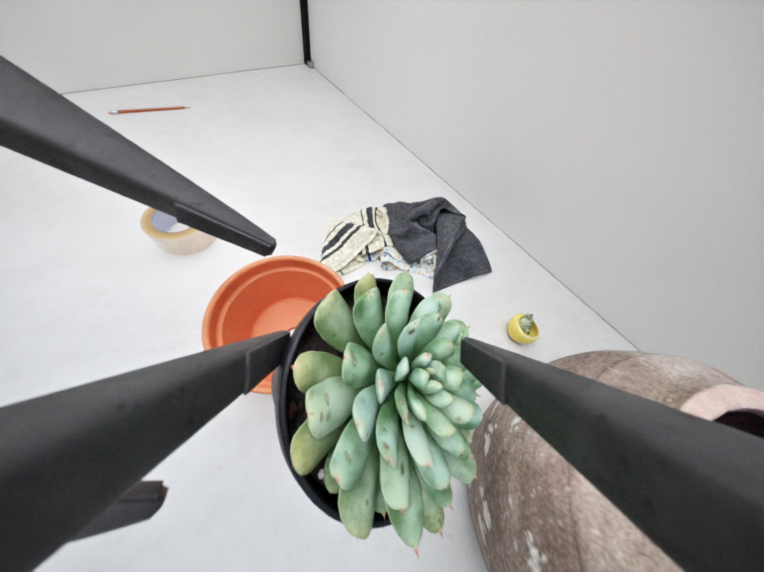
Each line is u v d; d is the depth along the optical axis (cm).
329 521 32.7
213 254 48.5
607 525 16.8
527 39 43.7
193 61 73.5
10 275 40.3
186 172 57.3
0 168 49.4
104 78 65.1
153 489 6.4
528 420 6.0
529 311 55.4
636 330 53.9
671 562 14.6
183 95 71.0
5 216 44.8
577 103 42.9
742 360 43.4
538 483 20.3
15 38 53.2
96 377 35.8
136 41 64.0
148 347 38.8
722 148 34.1
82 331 38.3
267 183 60.1
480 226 66.2
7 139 7.0
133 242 46.8
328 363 9.4
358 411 7.5
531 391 5.9
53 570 26.9
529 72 45.8
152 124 63.0
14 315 37.7
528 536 19.4
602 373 23.8
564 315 56.6
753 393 20.8
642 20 33.9
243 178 59.6
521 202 59.0
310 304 46.0
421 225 58.4
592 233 51.0
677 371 23.3
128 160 8.0
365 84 77.7
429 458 8.1
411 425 8.9
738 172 34.1
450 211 59.1
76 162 7.5
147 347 38.8
